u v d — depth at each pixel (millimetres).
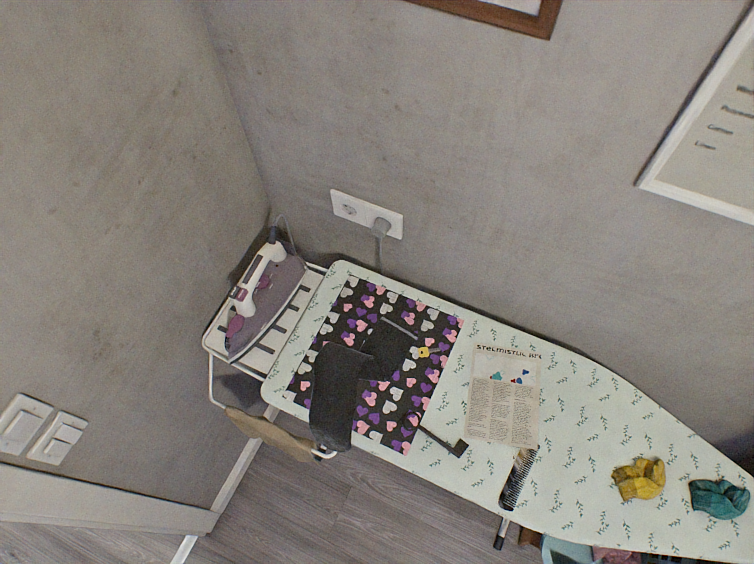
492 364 1128
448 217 1022
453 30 671
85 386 932
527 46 644
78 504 1026
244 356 1171
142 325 1018
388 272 1343
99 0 672
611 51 603
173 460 1361
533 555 1745
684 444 1044
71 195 748
